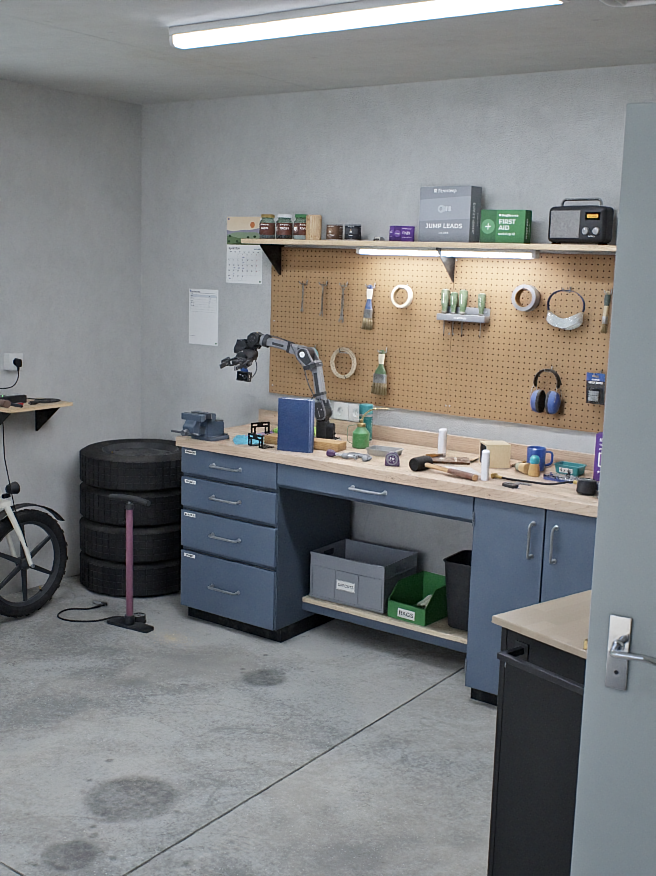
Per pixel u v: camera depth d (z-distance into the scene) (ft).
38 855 10.143
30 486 17.917
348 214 16.642
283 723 13.194
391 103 15.962
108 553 17.626
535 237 14.868
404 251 15.562
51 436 18.159
